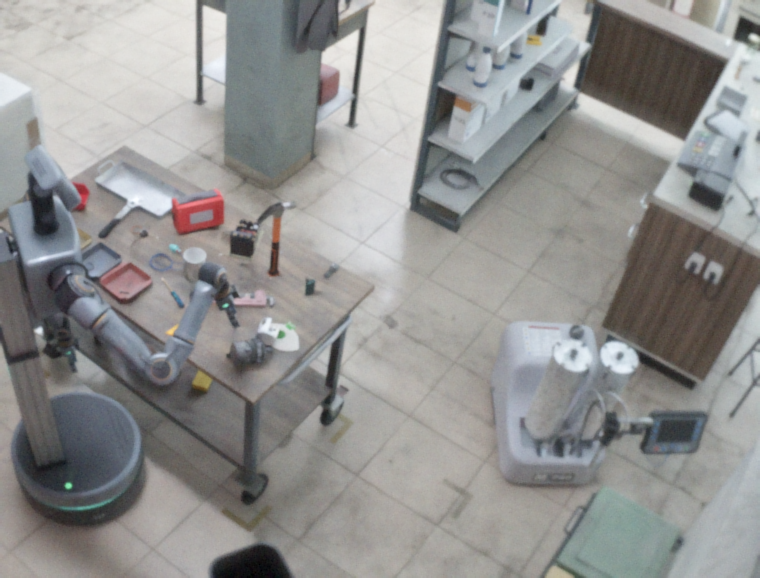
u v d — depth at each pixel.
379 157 5.194
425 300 4.306
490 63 4.106
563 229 4.761
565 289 4.396
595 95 5.590
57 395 3.454
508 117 4.661
